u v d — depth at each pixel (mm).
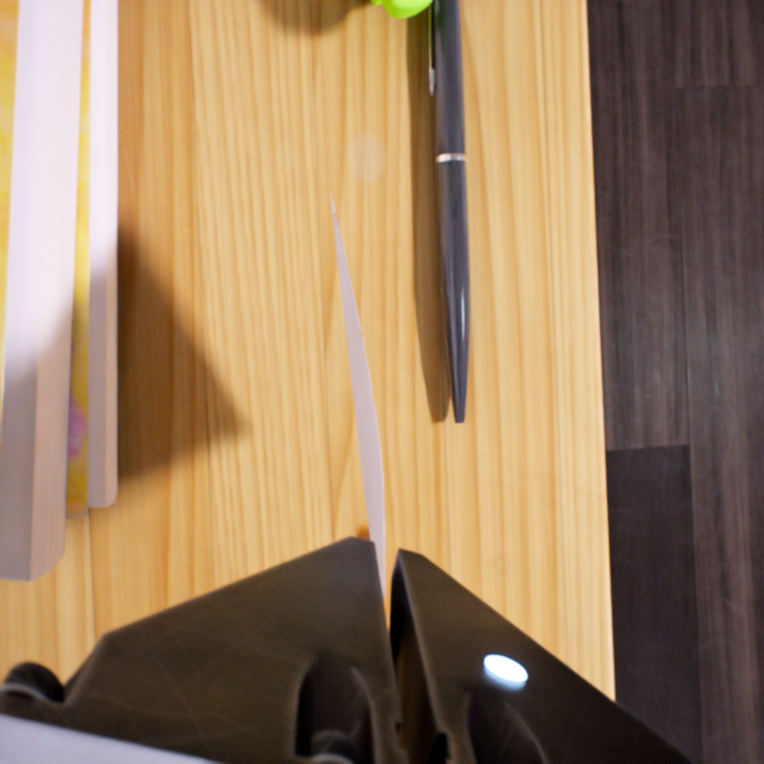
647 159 1134
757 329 1147
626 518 1133
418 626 106
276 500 299
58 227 231
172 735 71
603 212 1129
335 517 301
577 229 308
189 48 296
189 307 296
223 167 297
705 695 1142
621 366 1132
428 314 303
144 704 74
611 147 1130
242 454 298
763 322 1147
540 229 307
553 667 106
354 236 301
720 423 1143
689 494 1140
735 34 1143
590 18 1127
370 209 302
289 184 299
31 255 222
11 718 65
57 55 226
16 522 222
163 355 296
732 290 1144
